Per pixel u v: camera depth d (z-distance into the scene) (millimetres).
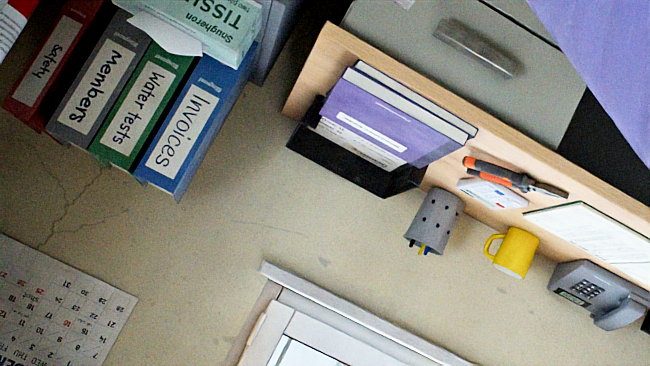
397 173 1868
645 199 2047
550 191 1397
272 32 1423
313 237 1869
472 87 1306
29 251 1696
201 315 1788
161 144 1463
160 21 1321
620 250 1570
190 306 1783
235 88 1566
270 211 1846
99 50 1444
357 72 1244
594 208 1407
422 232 1796
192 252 1792
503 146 1318
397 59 1275
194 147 1479
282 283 1801
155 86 1467
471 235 1976
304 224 1865
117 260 1748
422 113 1267
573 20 52
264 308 1968
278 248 1845
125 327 1743
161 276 1771
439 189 1825
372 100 1271
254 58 1624
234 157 1832
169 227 1783
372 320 1848
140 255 1762
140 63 1463
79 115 1428
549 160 1307
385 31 1272
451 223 1823
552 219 1588
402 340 1864
